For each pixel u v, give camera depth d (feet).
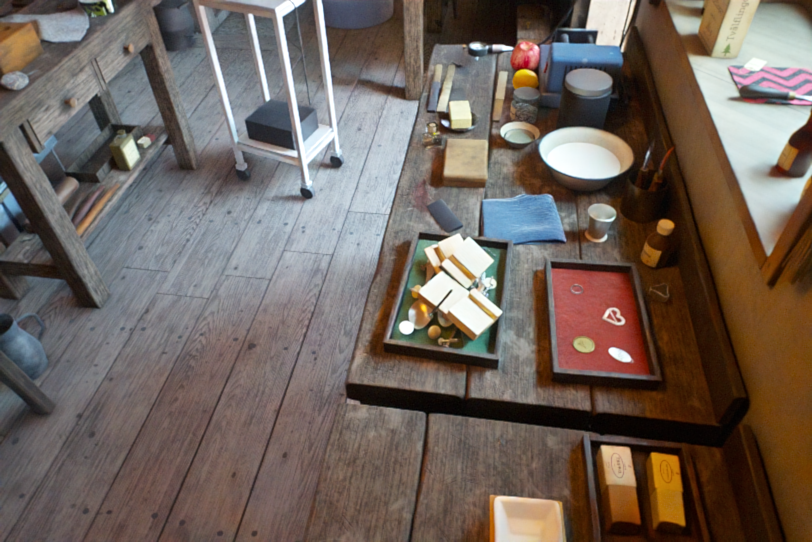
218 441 6.157
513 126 4.944
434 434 3.024
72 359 6.970
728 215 3.333
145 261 8.126
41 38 6.581
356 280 7.751
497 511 2.574
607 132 4.576
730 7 3.922
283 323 7.267
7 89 5.873
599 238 3.998
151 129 9.272
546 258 3.769
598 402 3.135
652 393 3.158
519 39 10.107
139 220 8.760
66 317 7.442
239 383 6.661
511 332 3.478
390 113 10.710
